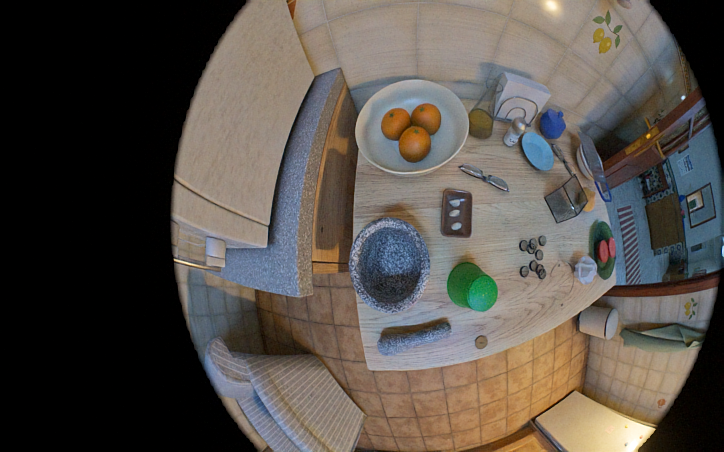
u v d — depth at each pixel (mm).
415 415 764
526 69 331
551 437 503
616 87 277
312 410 357
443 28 234
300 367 516
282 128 166
